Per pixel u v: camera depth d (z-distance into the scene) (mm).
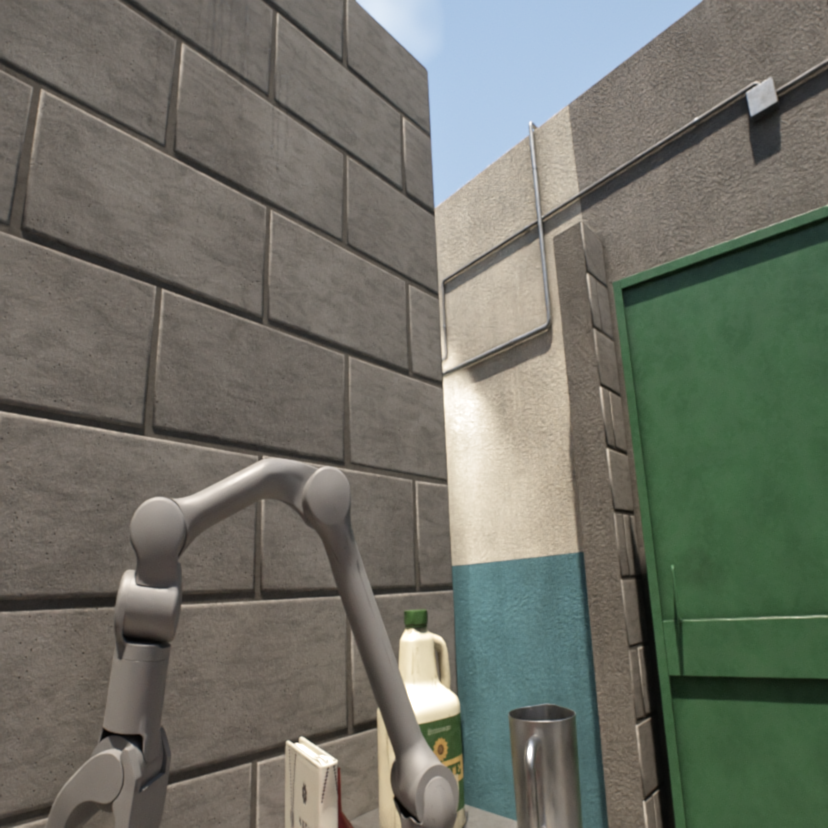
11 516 644
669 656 1699
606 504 1982
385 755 855
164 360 821
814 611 1510
